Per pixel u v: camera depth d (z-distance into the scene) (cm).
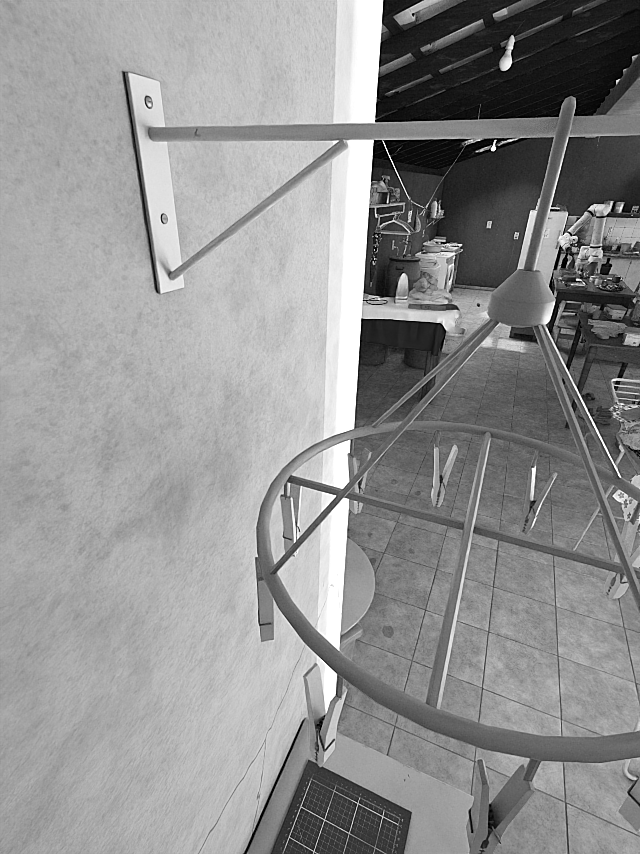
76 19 24.5
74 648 33.7
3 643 28.1
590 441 380.8
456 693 189.0
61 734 34.3
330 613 107.4
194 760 56.2
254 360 49.3
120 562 36.3
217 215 38.5
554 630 217.0
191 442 41.7
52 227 25.5
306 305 58.8
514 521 287.0
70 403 28.9
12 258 23.8
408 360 526.7
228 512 51.0
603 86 512.8
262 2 38.3
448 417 414.7
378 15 61.0
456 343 562.6
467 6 214.9
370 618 220.3
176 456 40.1
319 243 58.6
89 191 27.1
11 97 22.3
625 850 146.5
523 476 332.4
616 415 210.3
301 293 56.7
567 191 811.0
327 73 51.2
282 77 43.2
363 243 74.4
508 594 235.4
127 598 38.0
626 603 232.4
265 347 51.0
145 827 48.7
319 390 69.7
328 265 62.8
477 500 35.5
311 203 54.1
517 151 814.4
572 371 526.7
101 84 26.5
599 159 775.9
